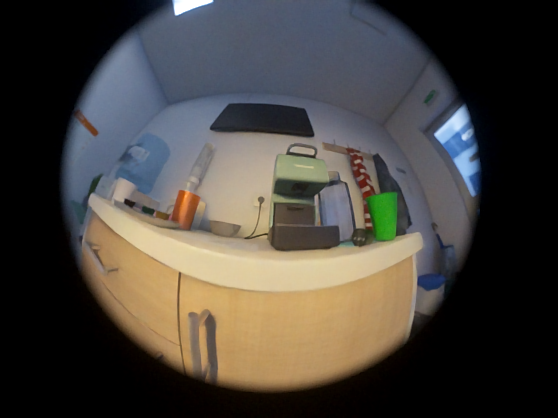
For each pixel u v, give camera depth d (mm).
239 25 533
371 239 142
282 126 866
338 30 461
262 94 1438
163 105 1311
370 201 191
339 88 1209
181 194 280
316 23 457
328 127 1069
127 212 136
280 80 1272
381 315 56
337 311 77
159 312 52
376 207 173
